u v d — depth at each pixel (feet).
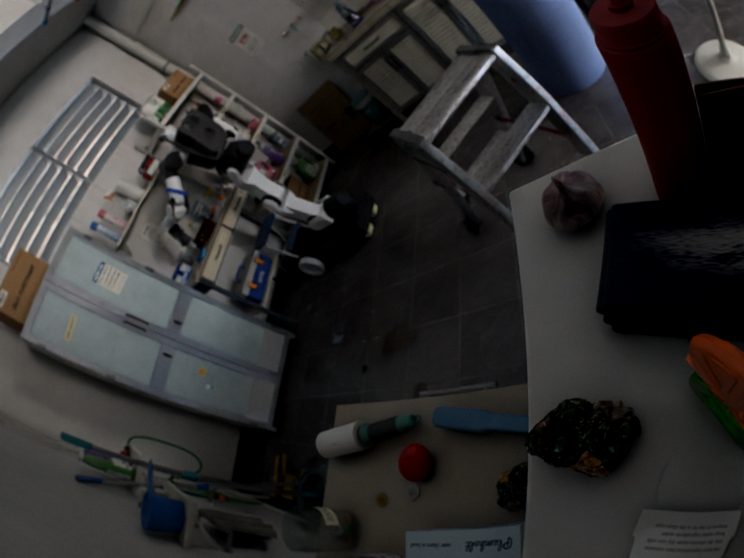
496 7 4.382
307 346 8.113
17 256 4.705
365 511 1.795
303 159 11.136
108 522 2.161
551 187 0.934
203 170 9.631
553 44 4.559
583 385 0.770
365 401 5.981
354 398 6.214
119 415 6.302
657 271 0.612
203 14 7.941
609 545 0.526
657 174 0.678
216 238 7.868
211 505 4.678
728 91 0.400
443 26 6.795
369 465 1.942
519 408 1.468
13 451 2.558
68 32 6.617
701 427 0.501
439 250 6.264
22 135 5.808
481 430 1.440
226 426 7.986
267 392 7.603
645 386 0.648
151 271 6.553
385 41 7.298
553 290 0.948
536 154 5.442
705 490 0.424
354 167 10.479
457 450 1.595
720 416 0.443
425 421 1.814
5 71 4.570
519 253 1.094
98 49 7.709
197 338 6.893
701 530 0.370
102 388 6.226
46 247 6.096
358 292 7.537
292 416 7.364
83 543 1.469
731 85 0.400
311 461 6.275
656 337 0.673
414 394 5.275
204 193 9.242
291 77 9.864
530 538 0.671
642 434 0.605
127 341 5.844
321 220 7.993
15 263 4.642
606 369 0.742
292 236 9.680
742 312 0.433
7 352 4.820
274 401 7.635
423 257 6.500
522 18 4.343
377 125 9.830
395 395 5.553
